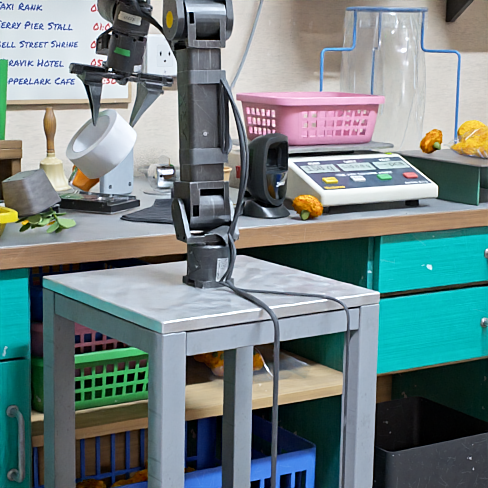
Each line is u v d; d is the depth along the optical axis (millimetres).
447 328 2317
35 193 1877
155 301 1639
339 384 2227
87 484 2430
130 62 1958
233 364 1976
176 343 1542
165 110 2714
